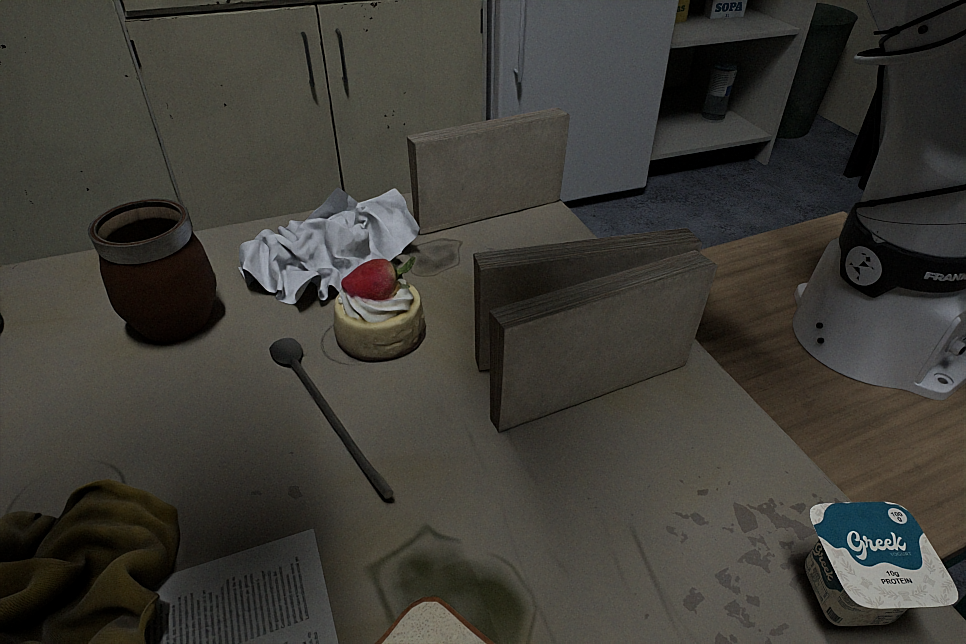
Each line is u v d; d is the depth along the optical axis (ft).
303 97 5.672
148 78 5.169
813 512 1.257
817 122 9.218
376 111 5.973
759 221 7.122
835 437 1.925
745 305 2.405
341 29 5.449
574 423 1.656
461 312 1.994
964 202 1.732
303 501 1.469
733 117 8.339
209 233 2.320
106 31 4.886
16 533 1.312
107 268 1.700
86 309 1.984
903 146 1.783
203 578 1.324
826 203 7.444
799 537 1.414
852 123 8.934
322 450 1.580
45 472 1.521
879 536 1.224
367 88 5.818
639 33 6.214
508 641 1.234
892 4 1.732
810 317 2.217
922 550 1.206
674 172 7.988
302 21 5.310
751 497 1.492
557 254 1.619
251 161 5.848
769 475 1.539
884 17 1.776
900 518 1.256
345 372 1.788
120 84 5.127
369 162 6.247
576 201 7.410
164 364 1.803
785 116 8.574
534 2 5.685
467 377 1.779
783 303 2.417
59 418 1.648
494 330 1.451
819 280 2.226
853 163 7.805
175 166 5.644
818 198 7.532
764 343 2.244
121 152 5.426
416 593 1.307
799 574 1.348
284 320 1.955
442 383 1.760
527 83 6.120
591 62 6.220
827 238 2.766
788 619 1.275
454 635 1.198
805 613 1.285
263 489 1.492
